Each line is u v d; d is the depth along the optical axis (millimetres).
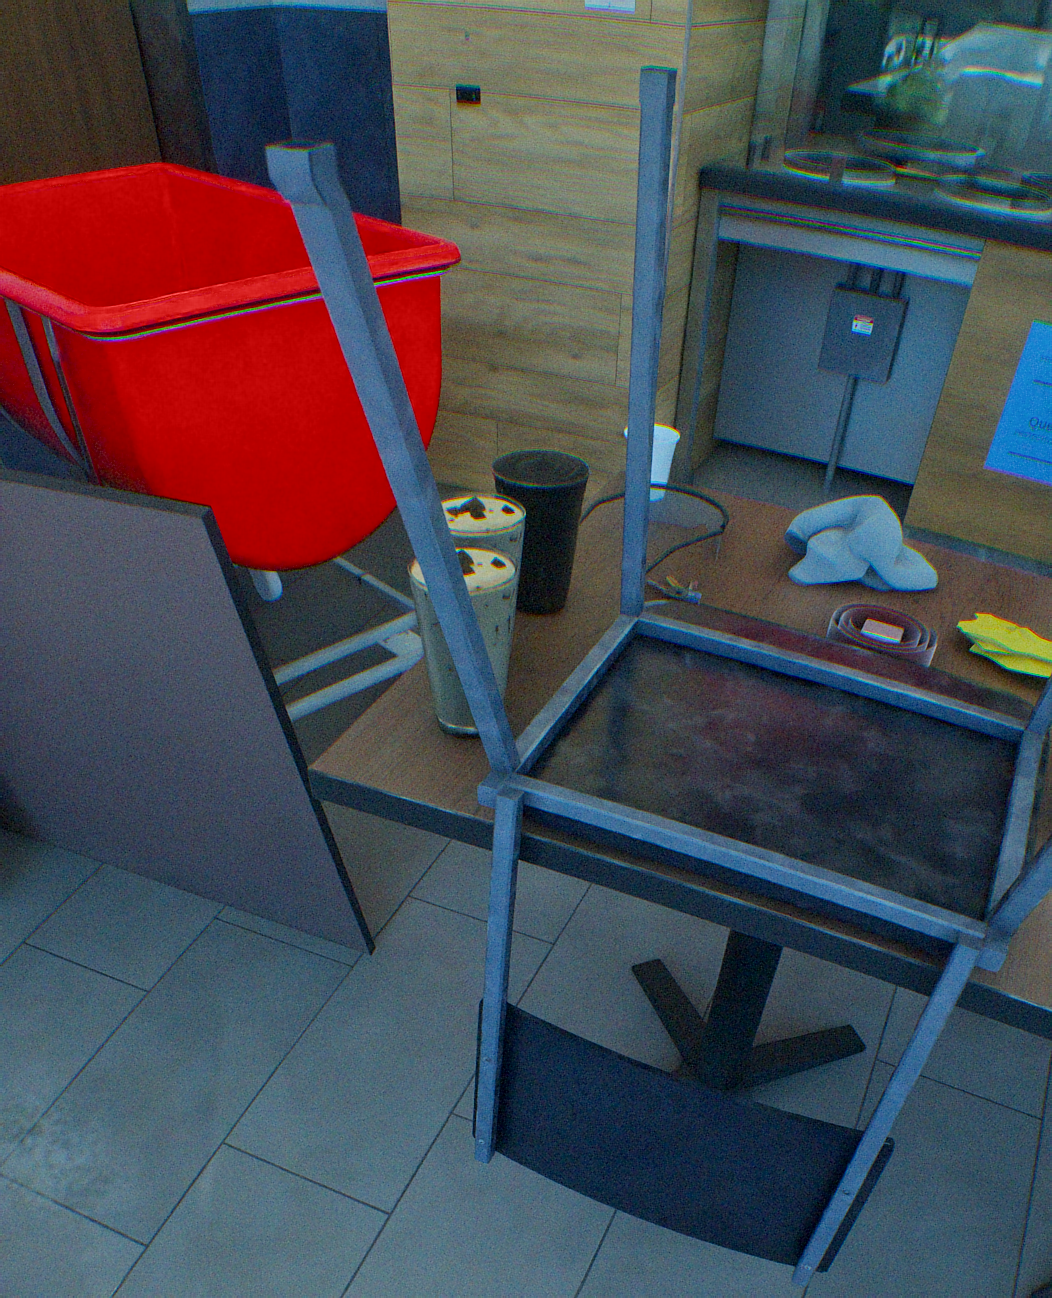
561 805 718
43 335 1327
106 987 1626
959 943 649
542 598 941
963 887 711
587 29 1848
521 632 942
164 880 1759
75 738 1414
